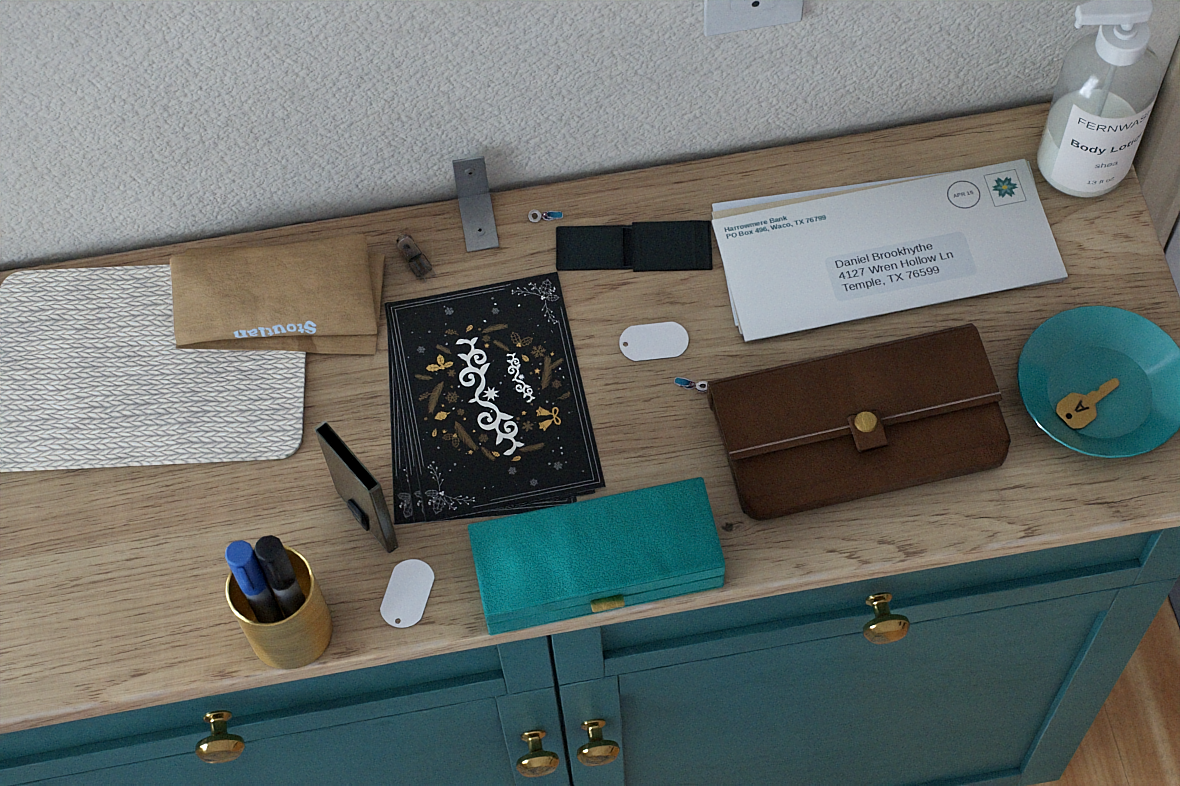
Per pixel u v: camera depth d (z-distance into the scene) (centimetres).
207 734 147.8
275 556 124.7
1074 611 157.8
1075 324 145.1
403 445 143.6
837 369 141.7
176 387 145.8
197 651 137.1
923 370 141.5
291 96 140.3
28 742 144.8
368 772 164.8
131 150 142.6
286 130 143.6
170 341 147.5
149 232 151.9
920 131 154.8
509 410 144.6
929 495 141.0
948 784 198.2
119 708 136.6
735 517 140.6
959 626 156.3
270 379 145.9
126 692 135.9
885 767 190.8
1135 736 215.1
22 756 147.0
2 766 146.7
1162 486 140.9
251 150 145.0
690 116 150.9
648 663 151.4
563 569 134.6
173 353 147.0
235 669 136.4
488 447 143.3
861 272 148.6
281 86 139.1
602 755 158.9
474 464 142.8
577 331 147.6
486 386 145.6
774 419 140.2
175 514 141.7
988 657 166.9
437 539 140.3
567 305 148.6
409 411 144.8
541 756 158.5
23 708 135.6
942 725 181.9
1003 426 140.0
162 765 151.9
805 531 140.0
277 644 131.8
